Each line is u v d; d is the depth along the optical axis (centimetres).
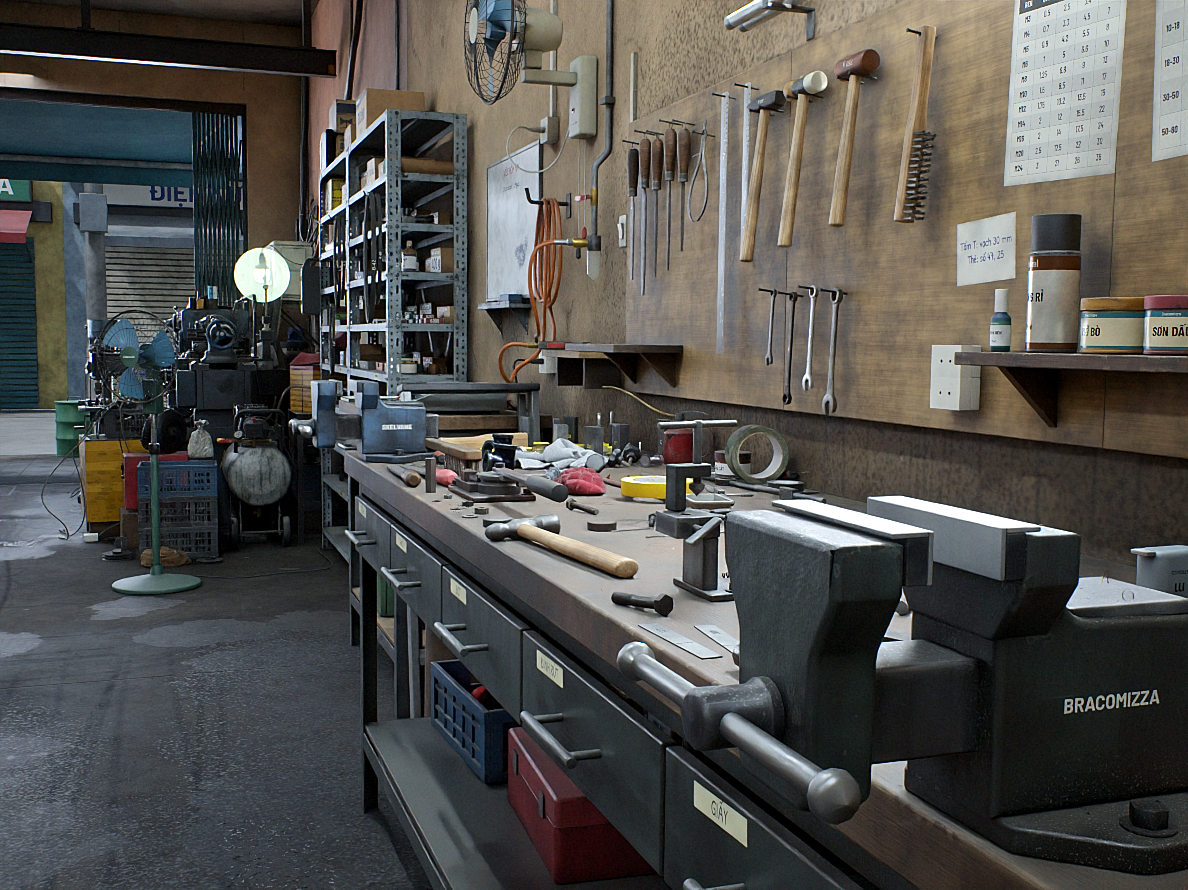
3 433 1398.0
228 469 643.1
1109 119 151.1
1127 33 148.1
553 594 137.7
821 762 62.0
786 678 63.6
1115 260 150.7
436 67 521.4
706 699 63.1
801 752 62.3
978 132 175.2
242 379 710.8
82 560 616.8
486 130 445.6
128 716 365.9
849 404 209.3
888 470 204.6
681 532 127.5
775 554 64.5
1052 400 160.6
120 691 391.4
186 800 300.4
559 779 215.6
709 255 260.8
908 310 192.3
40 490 889.8
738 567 68.6
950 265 182.0
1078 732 67.1
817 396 219.4
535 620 155.1
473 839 226.4
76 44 737.7
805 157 221.7
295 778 316.0
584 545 148.6
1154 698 68.7
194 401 704.3
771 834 91.9
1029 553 62.5
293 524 715.8
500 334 431.5
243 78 940.9
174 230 1789.8
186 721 361.7
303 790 307.7
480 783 254.9
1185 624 69.0
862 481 212.2
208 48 762.2
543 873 212.3
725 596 127.8
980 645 66.3
